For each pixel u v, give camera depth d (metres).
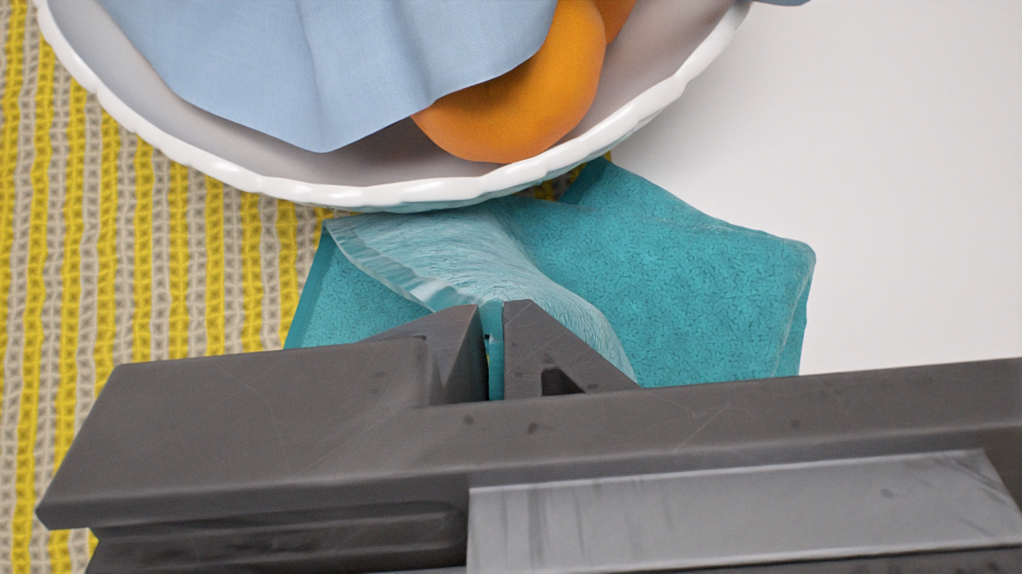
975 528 0.054
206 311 0.272
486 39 0.162
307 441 0.063
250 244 0.277
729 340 0.239
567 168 0.206
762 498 0.058
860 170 0.271
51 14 0.213
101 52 0.227
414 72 0.192
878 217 0.266
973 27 0.280
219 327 0.270
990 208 0.264
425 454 0.061
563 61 0.192
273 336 0.268
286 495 0.061
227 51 0.224
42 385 0.269
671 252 0.246
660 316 0.245
